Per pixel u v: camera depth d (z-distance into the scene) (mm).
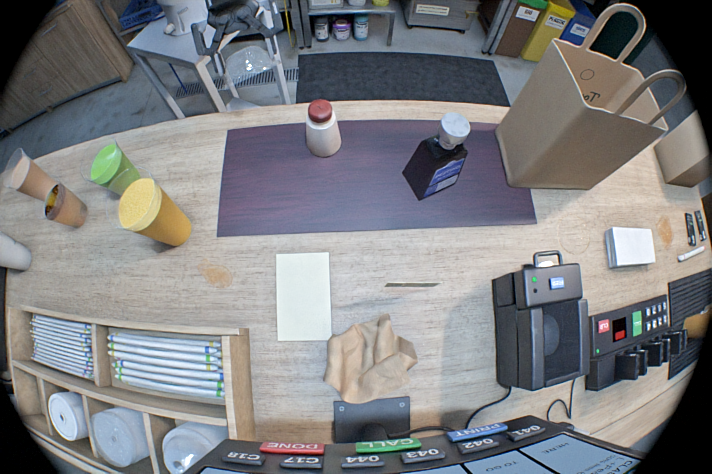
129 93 1763
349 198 582
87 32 1215
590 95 464
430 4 1617
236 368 440
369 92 1698
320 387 503
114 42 1526
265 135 616
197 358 478
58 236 570
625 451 128
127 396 427
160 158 612
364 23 1668
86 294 537
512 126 542
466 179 591
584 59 378
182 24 690
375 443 280
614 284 537
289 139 613
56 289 538
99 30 1322
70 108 1776
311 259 554
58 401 375
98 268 552
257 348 519
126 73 1767
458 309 534
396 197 582
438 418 486
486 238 565
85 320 471
